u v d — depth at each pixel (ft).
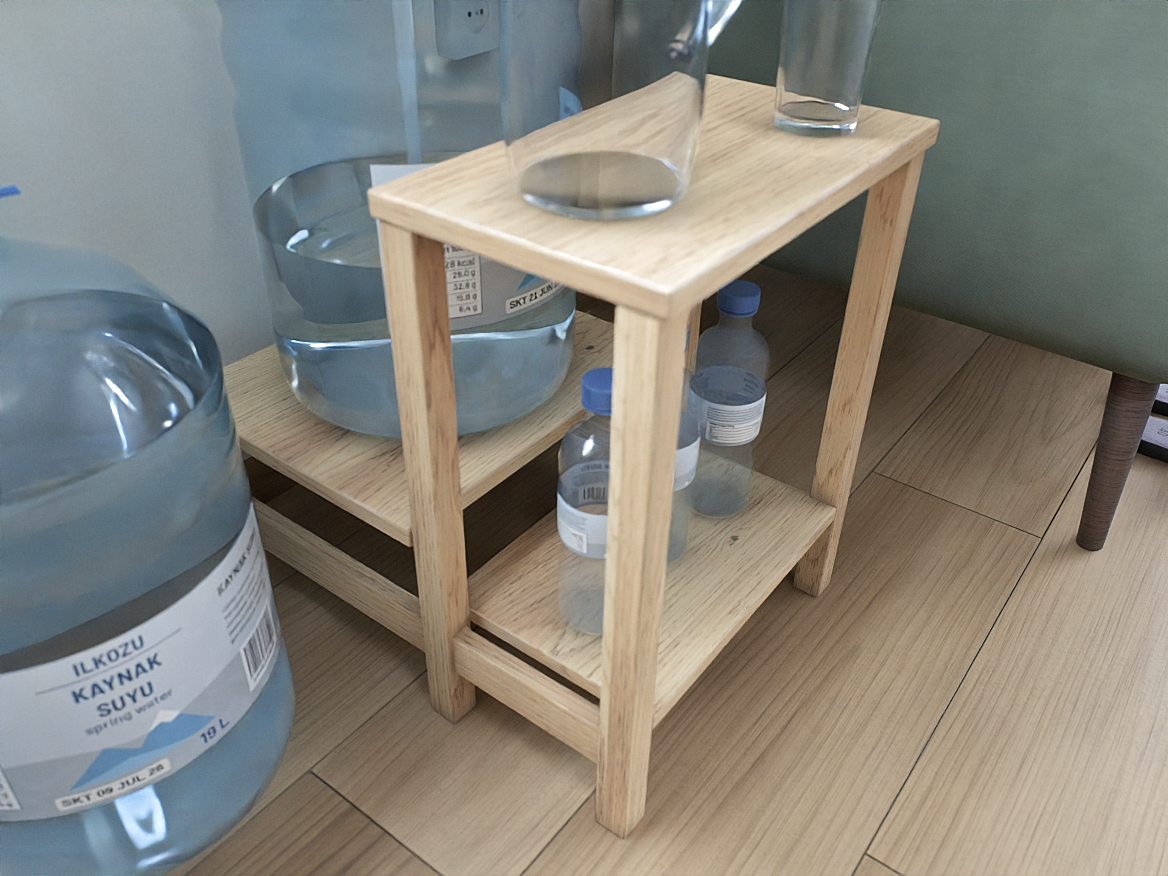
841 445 2.786
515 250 1.690
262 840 2.380
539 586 2.593
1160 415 4.047
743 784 2.536
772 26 3.083
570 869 2.332
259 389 2.858
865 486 3.607
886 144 2.143
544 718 2.401
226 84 2.772
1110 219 2.738
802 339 4.534
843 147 2.120
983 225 2.959
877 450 3.801
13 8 2.267
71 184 2.521
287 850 2.359
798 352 4.432
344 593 2.766
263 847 2.365
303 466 2.550
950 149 2.922
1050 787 2.546
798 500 2.920
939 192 2.998
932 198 3.019
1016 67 2.712
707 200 1.844
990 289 3.037
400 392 2.110
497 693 2.488
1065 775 2.577
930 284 3.148
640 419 1.699
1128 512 3.507
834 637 2.974
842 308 4.805
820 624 3.018
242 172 2.918
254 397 2.822
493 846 2.378
